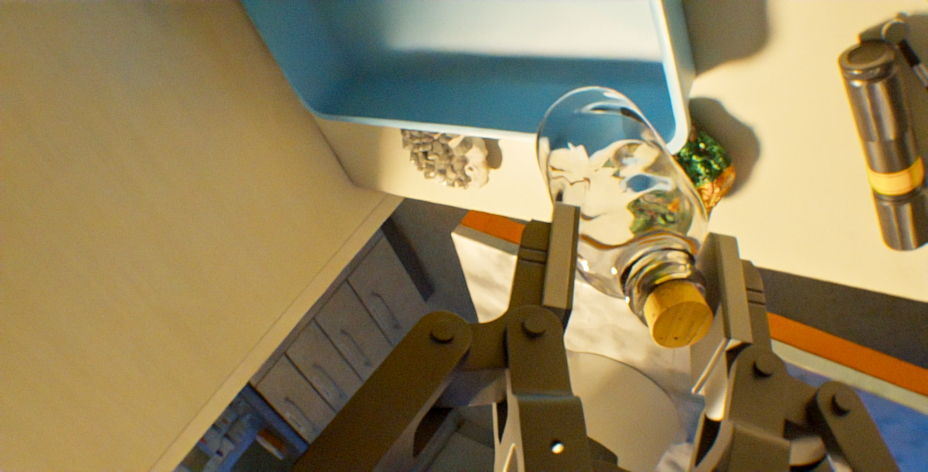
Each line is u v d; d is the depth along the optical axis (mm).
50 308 447
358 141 576
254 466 4835
